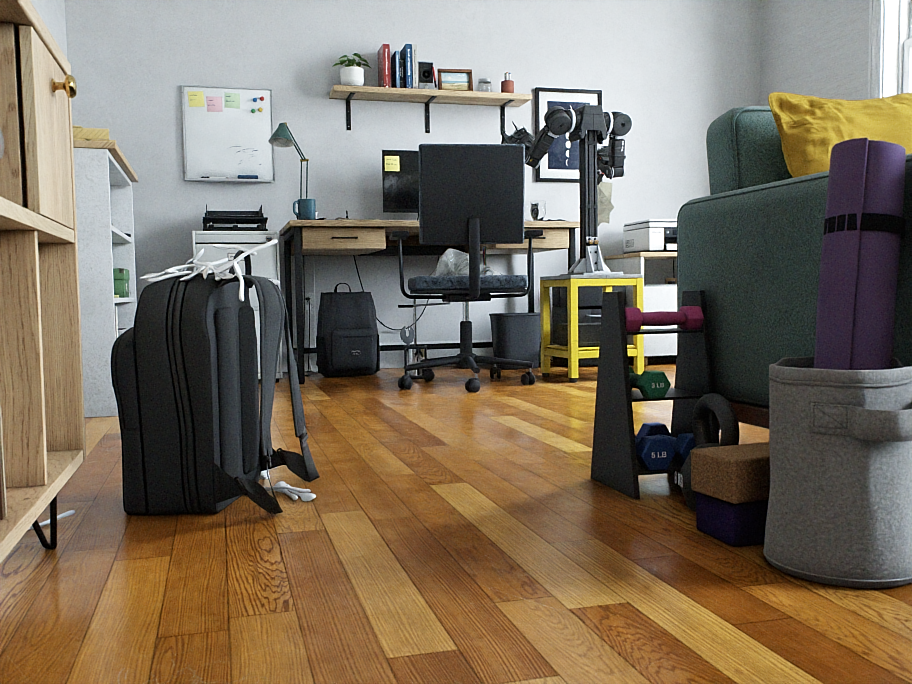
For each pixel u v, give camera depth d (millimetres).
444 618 1094
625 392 1722
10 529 979
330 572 1282
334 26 4638
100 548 1430
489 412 2959
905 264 1304
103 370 3016
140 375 1618
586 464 2047
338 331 4260
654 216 5172
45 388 1466
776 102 1808
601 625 1064
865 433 1146
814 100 1814
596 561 1314
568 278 3866
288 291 4548
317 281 4678
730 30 5240
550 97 4958
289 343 1834
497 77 4882
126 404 1622
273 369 1643
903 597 1149
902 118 1804
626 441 1724
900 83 4350
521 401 3242
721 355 1781
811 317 1514
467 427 2637
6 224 1092
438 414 2931
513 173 3550
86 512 1672
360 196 4716
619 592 1178
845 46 4595
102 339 3011
